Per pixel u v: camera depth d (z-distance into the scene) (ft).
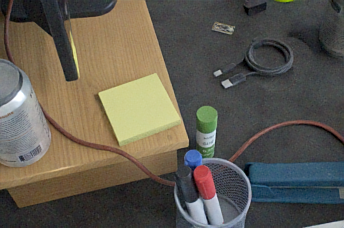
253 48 2.571
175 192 1.806
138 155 1.953
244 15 2.735
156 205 2.128
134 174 2.145
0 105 1.591
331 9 2.357
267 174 2.024
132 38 2.254
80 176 2.050
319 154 2.247
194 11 2.760
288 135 2.306
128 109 1.999
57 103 2.064
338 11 2.317
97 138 1.966
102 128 1.991
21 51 2.226
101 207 2.129
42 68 2.169
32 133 1.757
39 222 2.098
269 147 2.273
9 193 2.175
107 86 2.107
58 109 2.047
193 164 1.726
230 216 2.083
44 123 1.833
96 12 2.306
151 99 2.023
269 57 2.566
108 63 2.176
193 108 2.401
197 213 1.875
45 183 2.026
